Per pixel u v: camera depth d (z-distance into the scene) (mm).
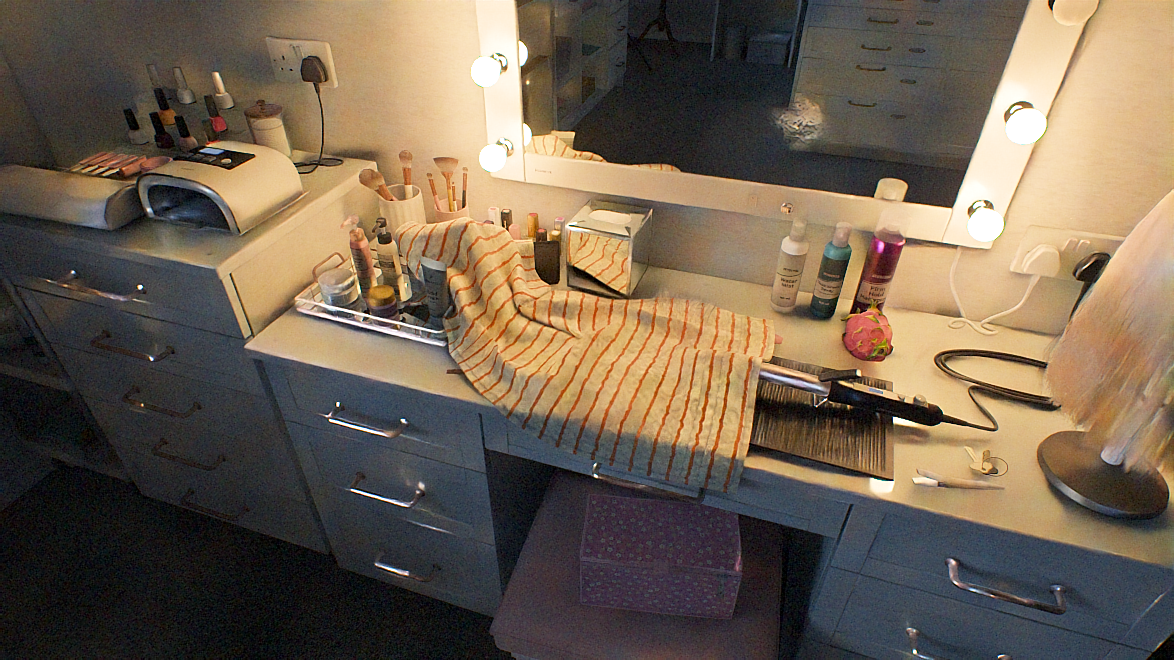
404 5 1189
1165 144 948
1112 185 998
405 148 1364
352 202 1369
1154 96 920
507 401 989
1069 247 1055
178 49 1403
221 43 1359
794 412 977
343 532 1412
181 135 1358
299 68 1324
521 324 1109
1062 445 904
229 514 1577
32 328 1390
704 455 912
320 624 1505
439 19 1183
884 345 1005
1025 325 1164
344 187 1316
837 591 1012
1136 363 709
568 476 1279
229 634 1486
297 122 1413
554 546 1143
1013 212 1064
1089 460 870
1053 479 868
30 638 1476
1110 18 887
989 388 1016
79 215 1128
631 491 1242
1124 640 885
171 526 1718
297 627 1500
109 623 1505
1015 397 1000
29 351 1583
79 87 1556
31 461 1814
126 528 1713
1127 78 918
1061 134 981
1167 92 913
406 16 1200
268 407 1258
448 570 1362
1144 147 958
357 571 1490
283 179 1183
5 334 1533
